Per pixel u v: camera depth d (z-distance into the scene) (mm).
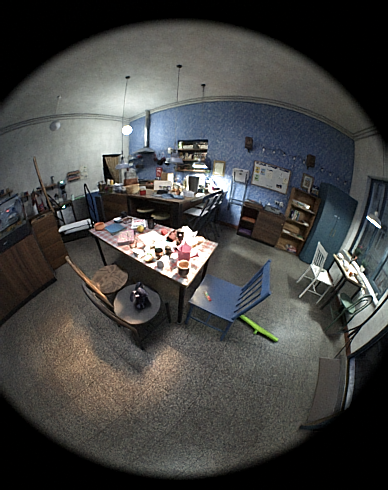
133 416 405
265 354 887
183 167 3331
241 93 1253
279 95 794
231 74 716
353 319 549
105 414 346
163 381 747
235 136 2157
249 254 2390
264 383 620
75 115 1555
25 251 961
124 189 2047
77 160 2530
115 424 283
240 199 2921
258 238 2740
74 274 1701
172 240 1187
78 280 1615
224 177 2860
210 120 2182
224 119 2013
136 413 439
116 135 3118
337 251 1518
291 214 2175
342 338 575
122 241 1117
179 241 1047
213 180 3049
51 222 1458
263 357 864
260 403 445
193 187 2041
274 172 2127
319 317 1055
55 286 1424
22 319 760
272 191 2378
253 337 1081
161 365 879
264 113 1442
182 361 924
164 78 1038
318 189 1579
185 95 1740
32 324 798
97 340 979
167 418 432
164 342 1082
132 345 1016
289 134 1431
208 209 2104
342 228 1291
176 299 1538
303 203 2019
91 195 2695
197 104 2020
